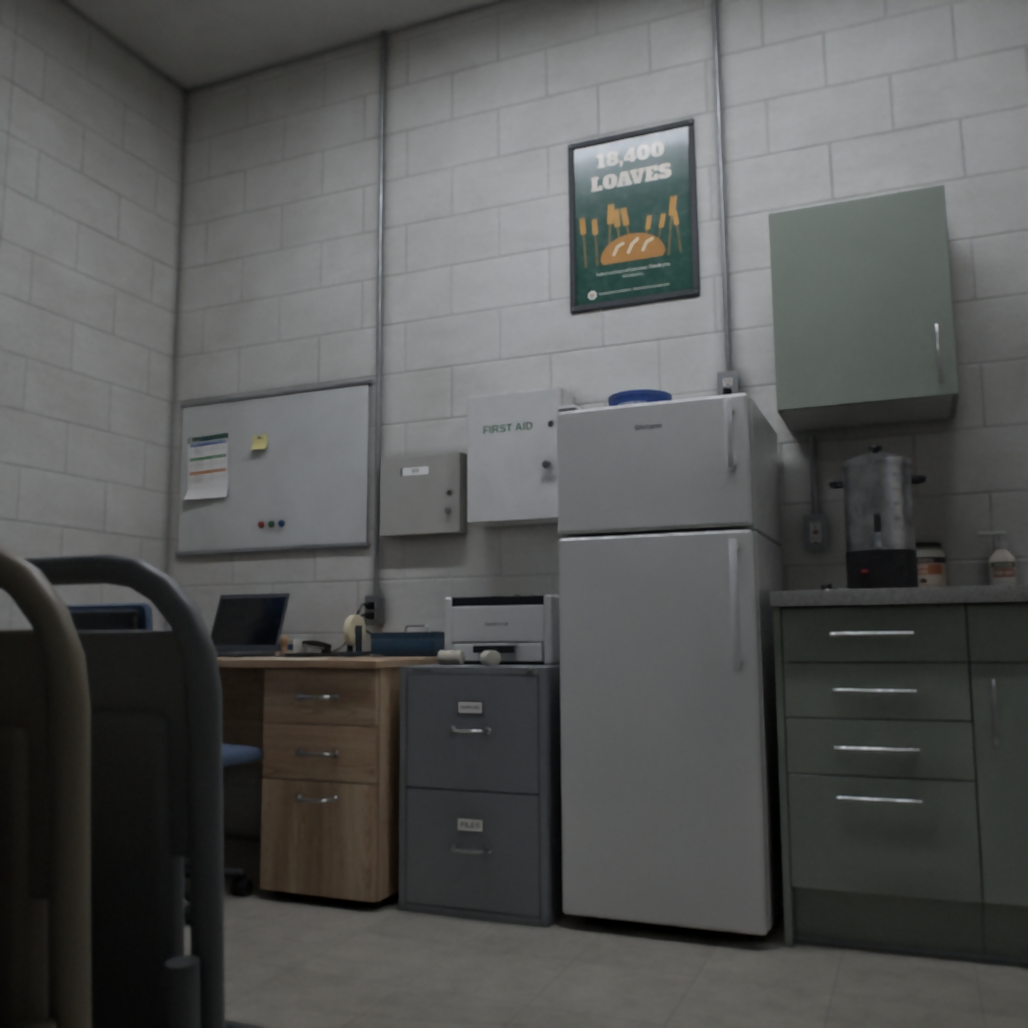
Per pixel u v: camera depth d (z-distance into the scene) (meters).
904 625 2.410
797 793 2.465
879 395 2.733
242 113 4.230
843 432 3.080
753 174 3.290
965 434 2.937
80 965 0.532
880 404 2.773
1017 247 2.937
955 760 2.331
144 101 4.128
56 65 3.693
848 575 2.682
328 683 2.902
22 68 3.544
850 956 2.353
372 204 3.900
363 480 3.753
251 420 4.001
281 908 2.814
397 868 2.889
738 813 2.451
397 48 3.939
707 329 3.294
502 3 3.765
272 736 2.960
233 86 4.269
